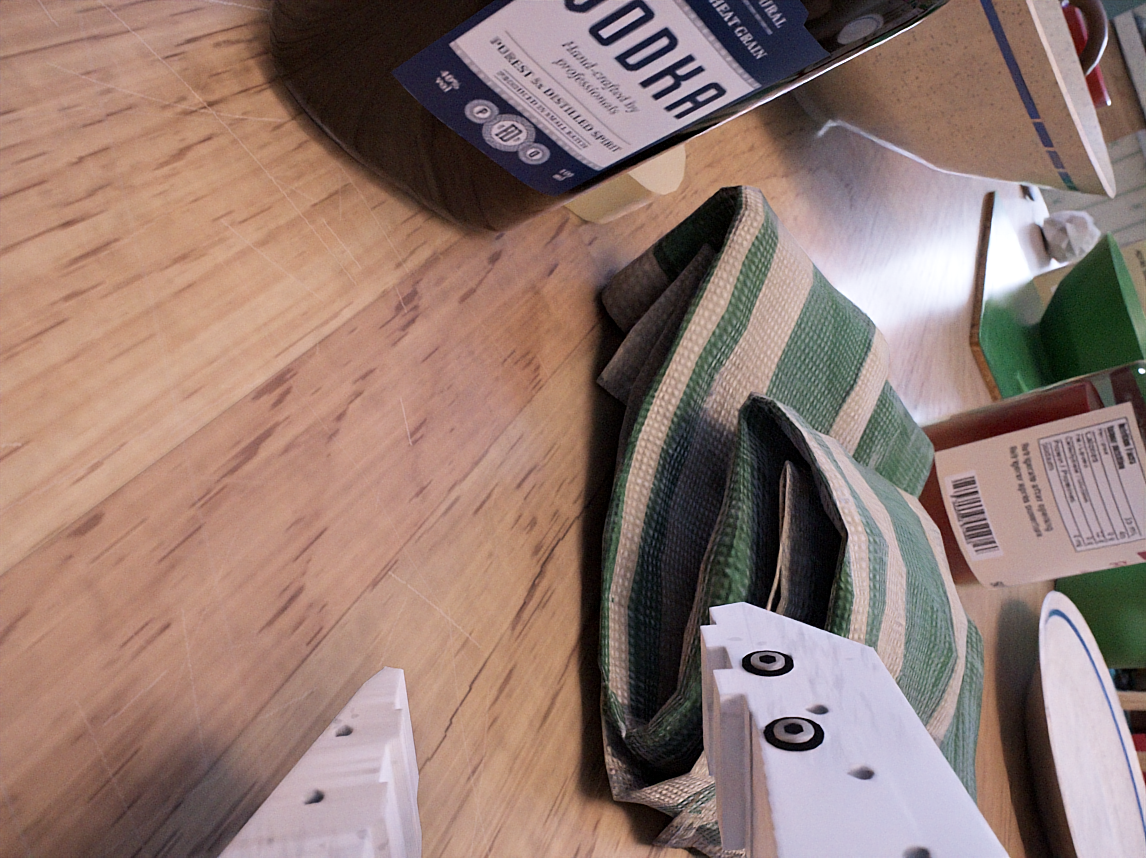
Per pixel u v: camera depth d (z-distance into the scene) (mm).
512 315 199
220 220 145
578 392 211
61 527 114
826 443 200
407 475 162
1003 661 426
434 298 180
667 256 221
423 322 176
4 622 106
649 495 201
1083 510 341
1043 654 401
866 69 352
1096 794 466
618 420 221
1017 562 361
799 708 89
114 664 114
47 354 118
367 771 86
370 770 86
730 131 333
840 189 425
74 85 131
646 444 201
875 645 179
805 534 189
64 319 121
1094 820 449
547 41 145
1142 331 751
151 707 116
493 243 201
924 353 464
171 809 115
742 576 179
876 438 261
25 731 104
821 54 151
